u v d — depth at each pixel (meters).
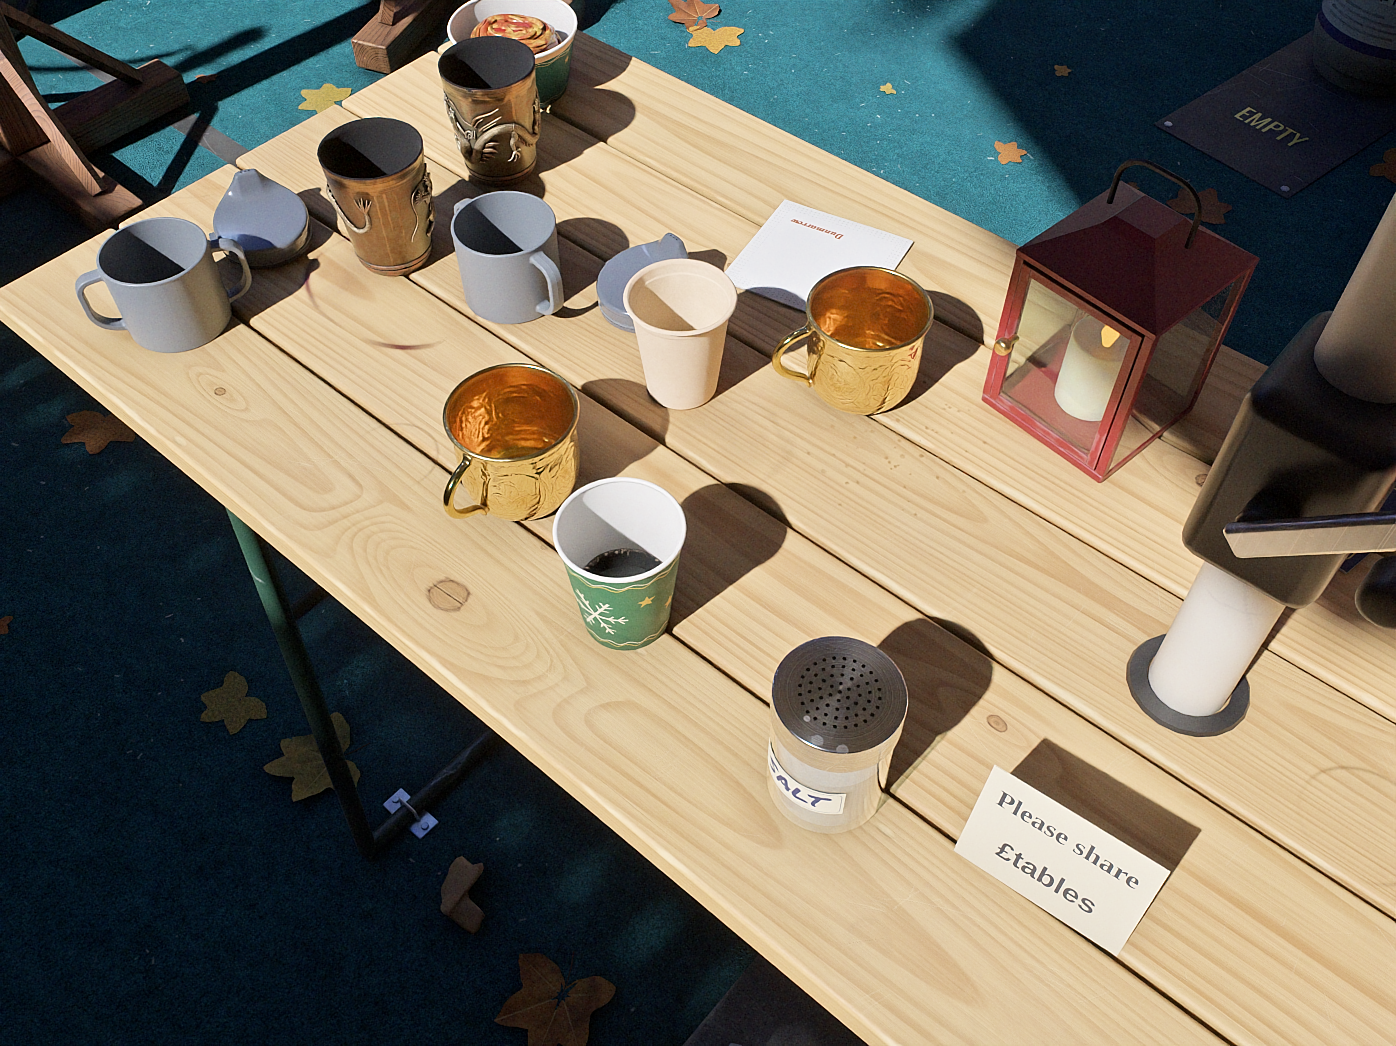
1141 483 0.899
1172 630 0.757
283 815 1.565
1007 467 0.909
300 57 2.613
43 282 1.036
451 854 1.532
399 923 1.480
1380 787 0.752
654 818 0.741
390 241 1.005
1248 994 0.678
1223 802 0.749
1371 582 0.500
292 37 2.660
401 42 2.553
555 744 0.771
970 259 1.050
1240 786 0.752
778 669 0.686
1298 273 2.184
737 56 2.612
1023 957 0.689
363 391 0.959
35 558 1.814
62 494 1.887
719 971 1.443
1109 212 0.831
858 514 0.882
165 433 0.932
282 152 1.145
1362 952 0.692
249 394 0.957
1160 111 2.482
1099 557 0.858
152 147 2.422
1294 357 0.586
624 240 1.068
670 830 0.736
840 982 0.681
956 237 1.068
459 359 0.980
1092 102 2.503
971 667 0.804
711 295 0.922
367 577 0.850
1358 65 2.456
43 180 2.259
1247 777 0.756
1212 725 0.774
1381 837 0.732
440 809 1.569
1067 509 0.884
